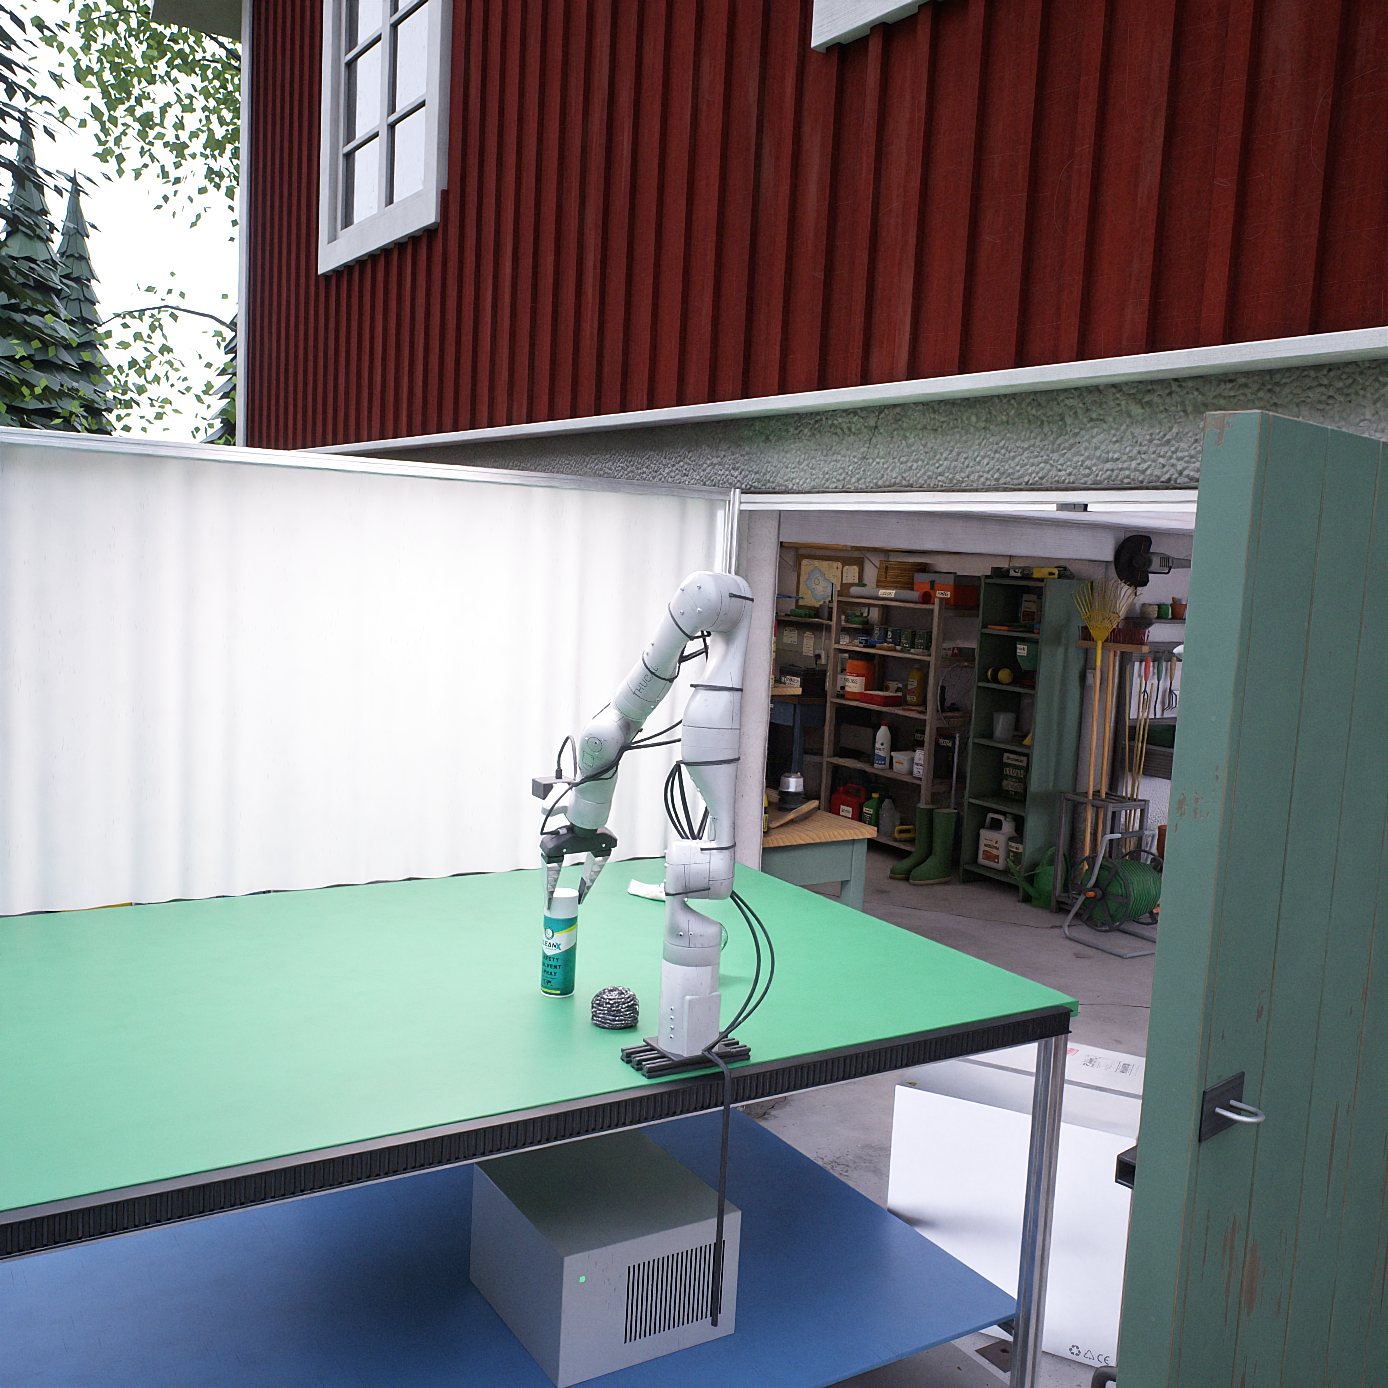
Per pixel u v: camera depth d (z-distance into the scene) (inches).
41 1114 71.85
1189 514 166.52
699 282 144.74
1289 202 86.72
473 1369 92.98
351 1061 81.24
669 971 82.39
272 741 117.10
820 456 129.41
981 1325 101.80
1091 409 101.80
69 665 107.45
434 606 123.03
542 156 175.50
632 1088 79.78
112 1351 92.89
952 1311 103.38
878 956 108.55
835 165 124.72
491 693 127.27
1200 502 41.60
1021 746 269.34
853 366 122.07
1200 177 92.25
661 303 151.32
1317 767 45.99
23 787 106.79
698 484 147.36
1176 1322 43.37
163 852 112.75
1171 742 257.52
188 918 108.85
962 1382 109.60
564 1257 90.26
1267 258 88.08
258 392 287.29
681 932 81.60
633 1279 93.44
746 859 153.77
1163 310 94.93
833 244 125.58
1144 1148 43.77
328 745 119.59
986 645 277.04
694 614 80.63
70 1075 77.06
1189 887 42.31
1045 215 103.90
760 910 120.62
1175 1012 42.81
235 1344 94.40
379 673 121.63
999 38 107.66
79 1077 76.85
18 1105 72.80
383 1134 71.64
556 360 173.05
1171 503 98.00
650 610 135.92
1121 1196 110.69
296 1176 68.05
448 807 126.12
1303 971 47.21
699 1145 129.80
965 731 298.75
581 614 131.57
